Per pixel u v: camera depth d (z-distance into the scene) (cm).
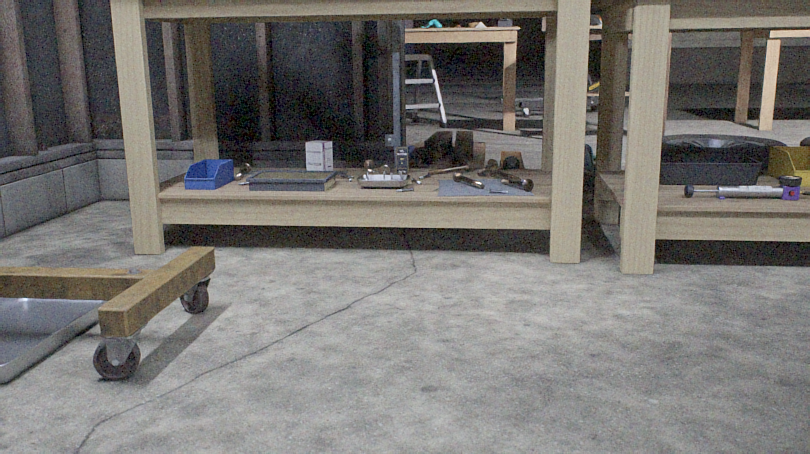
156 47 331.4
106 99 339.6
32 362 161.6
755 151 331.6
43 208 297.7
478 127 633.1
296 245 258.9
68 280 170.7
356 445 127.8
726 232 219.2
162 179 335.6
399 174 278.0
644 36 206.2
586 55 218.7
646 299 199.2
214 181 251.8
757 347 166.8
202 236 273.3
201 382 152.9
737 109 636.5
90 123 331.1
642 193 215.8
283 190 248.6
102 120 342.1
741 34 626.5
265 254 248.0
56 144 321.3
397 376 154.4
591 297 201.3
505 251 247.7
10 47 281.5
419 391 147.5
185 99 335.2
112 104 339.9
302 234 274.2
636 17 205.4
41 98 310.5
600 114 275.5
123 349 152.4
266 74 319.3
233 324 185.0
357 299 202.2
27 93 286.6
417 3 224.8
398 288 211.0
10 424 136.8
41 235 278.1
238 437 131.0
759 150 332.4
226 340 174.9
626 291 205.8
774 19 204.8
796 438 128.3
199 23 284.2
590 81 745.7
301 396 146.1
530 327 180.4
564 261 233.2
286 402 143.7
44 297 172.4
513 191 242.2
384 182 247.5
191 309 193.3
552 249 232.8
